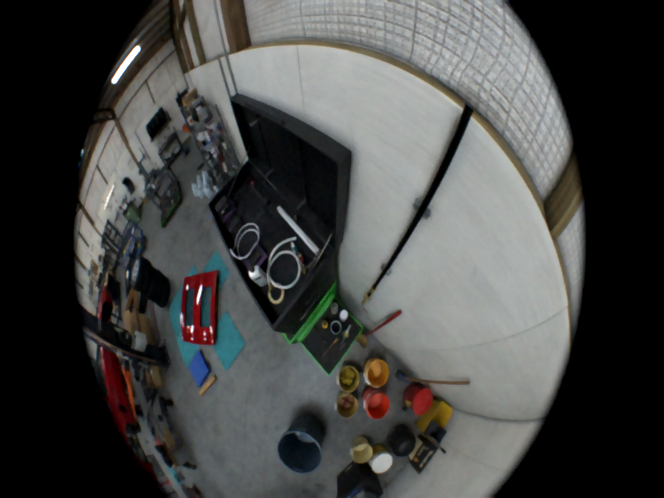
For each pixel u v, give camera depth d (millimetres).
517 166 182
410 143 385
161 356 1715
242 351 2126
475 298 443
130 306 1985
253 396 1863
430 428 1227
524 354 233
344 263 1347
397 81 301
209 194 3248
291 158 885
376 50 366
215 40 819
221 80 1020
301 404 1856
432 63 272
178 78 2957
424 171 399
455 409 1328
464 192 324
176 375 1767
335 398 1889
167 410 1341
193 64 1813
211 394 1776
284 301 996
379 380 1720
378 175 552
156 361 1460
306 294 955
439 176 328
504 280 297
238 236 1181
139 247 2643
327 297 1486
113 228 2105
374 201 650
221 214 1169
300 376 2019
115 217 2248
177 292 2432
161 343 1957
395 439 1356
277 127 796
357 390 1921
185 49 1381
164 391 1522
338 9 312
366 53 344
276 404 1840
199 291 2398
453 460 685
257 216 1242
